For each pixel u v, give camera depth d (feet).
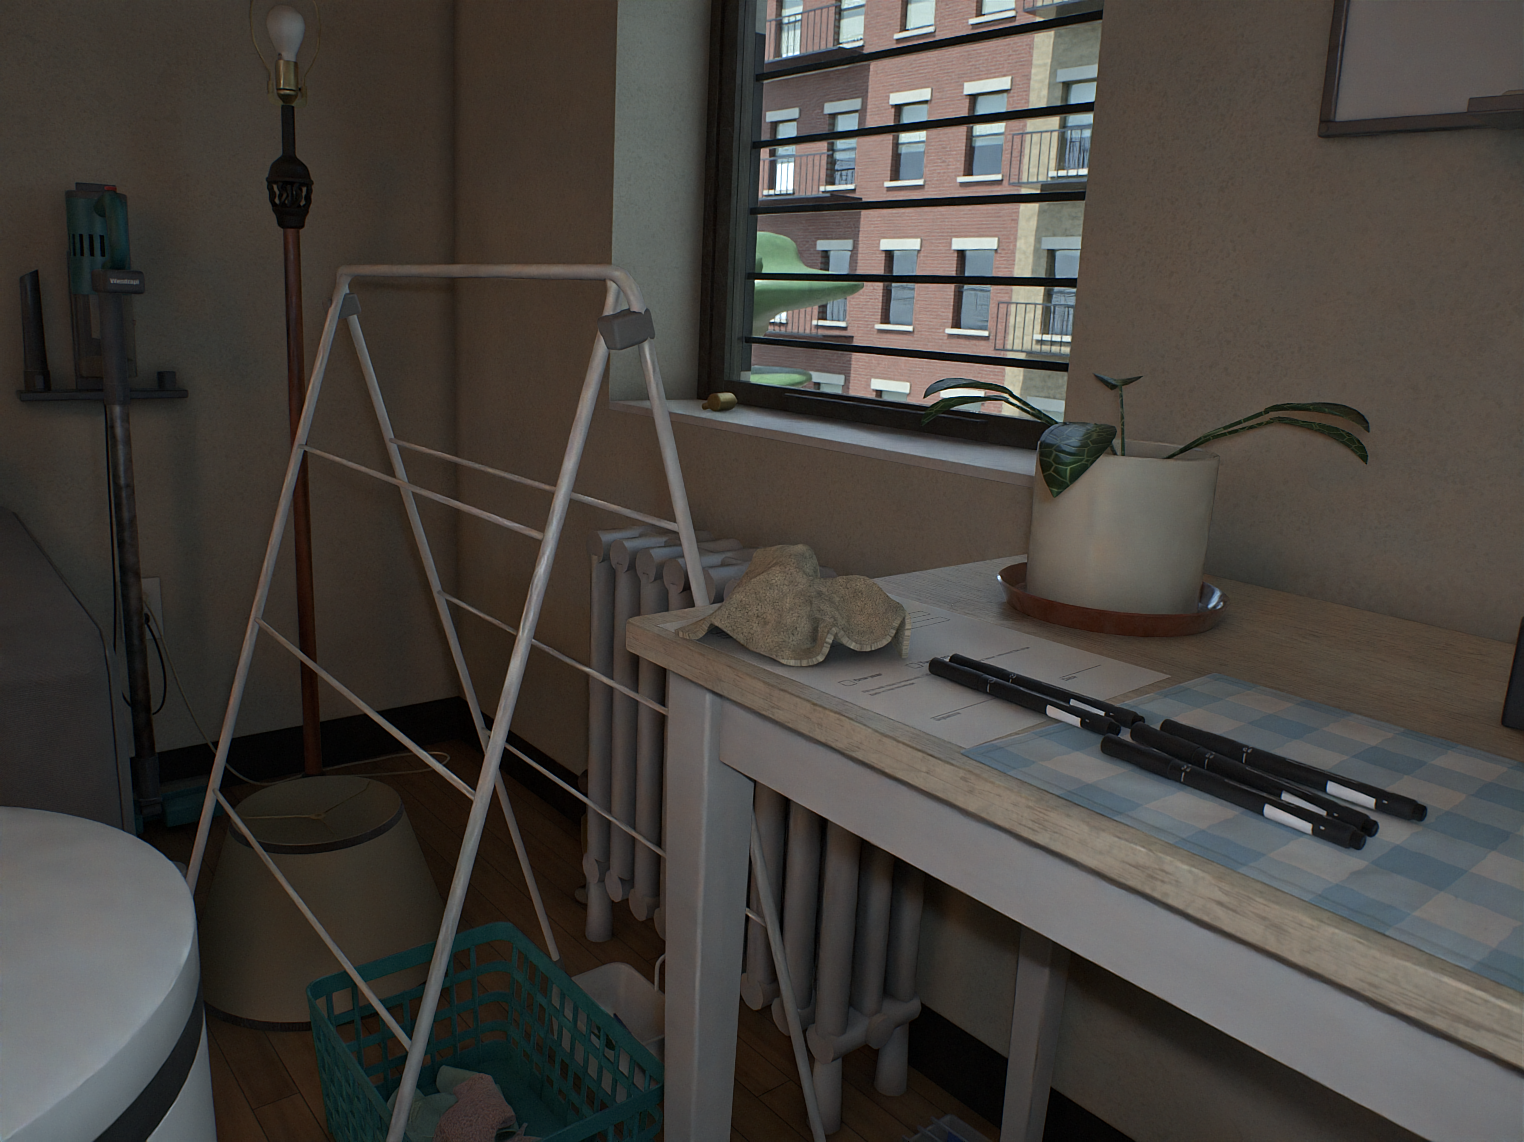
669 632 2.591
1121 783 1.853
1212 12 3.336
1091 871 1.858
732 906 2.780
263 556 7.058
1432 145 2.917
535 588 2.679
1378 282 3.063
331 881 4.953
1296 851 1.634
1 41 5.657
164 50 6.140
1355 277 3.109
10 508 6.119
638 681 5.095
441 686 8.035
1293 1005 1.605
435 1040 4.856
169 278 6.398
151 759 6.389
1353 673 2.526
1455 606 2.999
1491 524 2.910
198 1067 1.591
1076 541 2.803
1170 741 1.956
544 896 6.095
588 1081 4.218
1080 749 1.993
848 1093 4.659
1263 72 3.240
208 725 7.046
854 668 2.391
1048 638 2.692
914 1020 4.798
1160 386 3.612
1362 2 2.989
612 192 5.923
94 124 6.002
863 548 4.750
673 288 6.277
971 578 3.271
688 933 2.764
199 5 6.202
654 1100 3.736
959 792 1.904
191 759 7.010
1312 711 2.245
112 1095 1.338
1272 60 3.216
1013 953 4.343
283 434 6.987
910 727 2.070
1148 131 3.544
